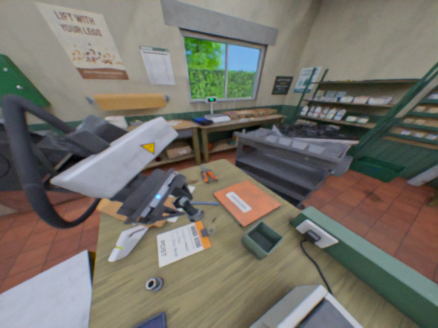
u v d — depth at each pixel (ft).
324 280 1.094
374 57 5.841
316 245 1.346
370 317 0.928
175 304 0.976
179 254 1.256
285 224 1.548
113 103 4.808
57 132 4.963
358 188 5.862
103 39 4.068
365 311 0.953
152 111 6.042
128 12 3.977
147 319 0.912
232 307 0.965
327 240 1.178
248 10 5.323
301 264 1.201
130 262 1.205
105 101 4.667
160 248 1.304
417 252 3.604
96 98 4.515
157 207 0.544
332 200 5.230
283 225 1.537
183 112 6.764
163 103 5.595
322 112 7.483
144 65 4.909
